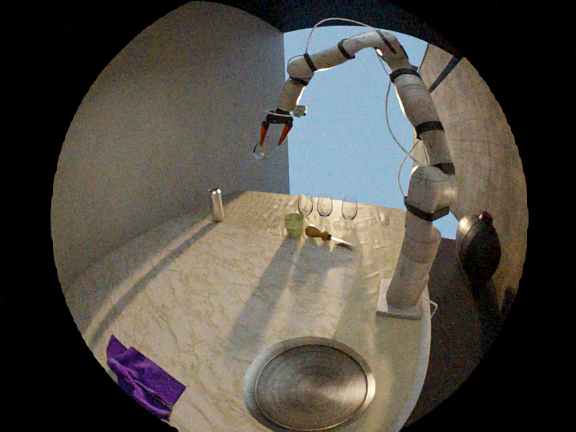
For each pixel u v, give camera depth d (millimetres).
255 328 369
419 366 200
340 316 391
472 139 1557
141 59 439
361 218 920
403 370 209
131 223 876
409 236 320
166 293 445
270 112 587
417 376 176
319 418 135
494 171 1000
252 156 1951
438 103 2834
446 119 2617
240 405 177
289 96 538
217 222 940
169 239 767
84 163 414
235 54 1266
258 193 1427
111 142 599
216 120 1390
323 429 105
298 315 406
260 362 227
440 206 257
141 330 288
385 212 985
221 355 290
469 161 1871
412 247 313
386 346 285
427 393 308
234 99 1501
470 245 1075
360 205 1102
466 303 874
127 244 702
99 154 531
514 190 455
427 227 272
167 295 438
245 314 408
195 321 369
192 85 1033
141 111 735
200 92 1133
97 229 607
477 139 1358
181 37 615
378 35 222
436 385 325
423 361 208
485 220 962
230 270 573
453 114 2108
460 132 2018
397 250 627
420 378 165
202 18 586
